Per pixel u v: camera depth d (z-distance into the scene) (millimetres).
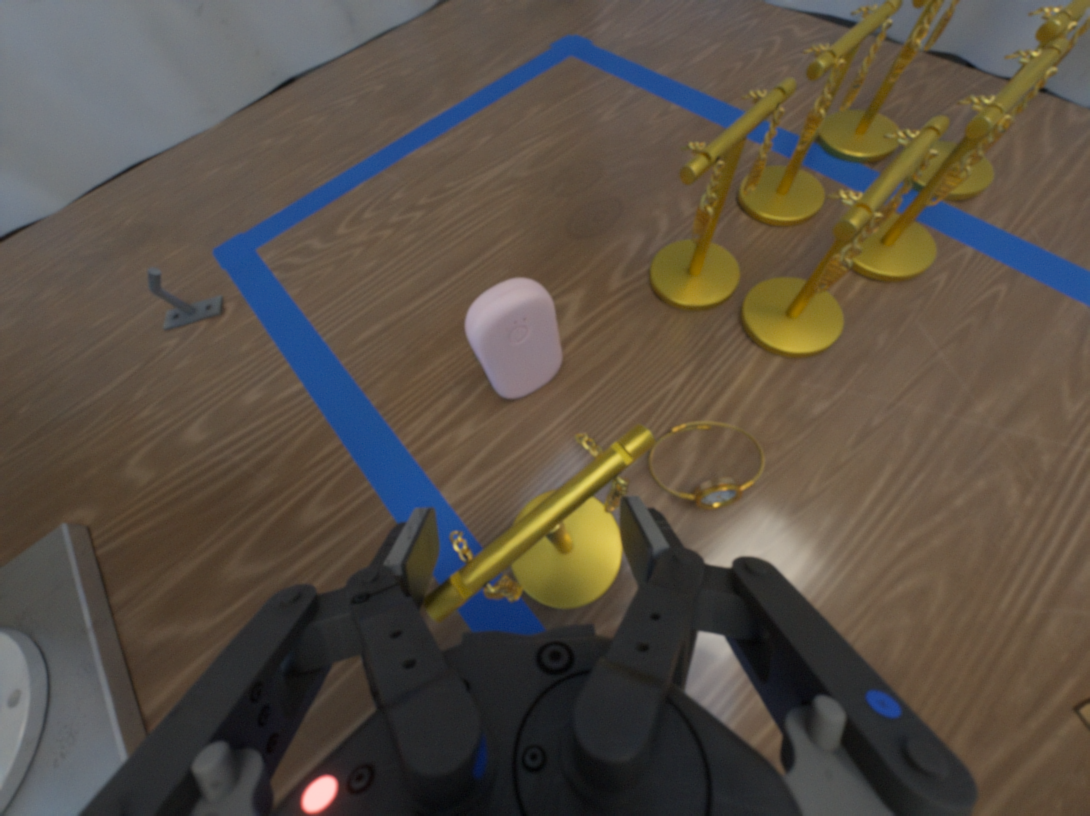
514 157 405
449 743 59
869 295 295
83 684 223
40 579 252
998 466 236
